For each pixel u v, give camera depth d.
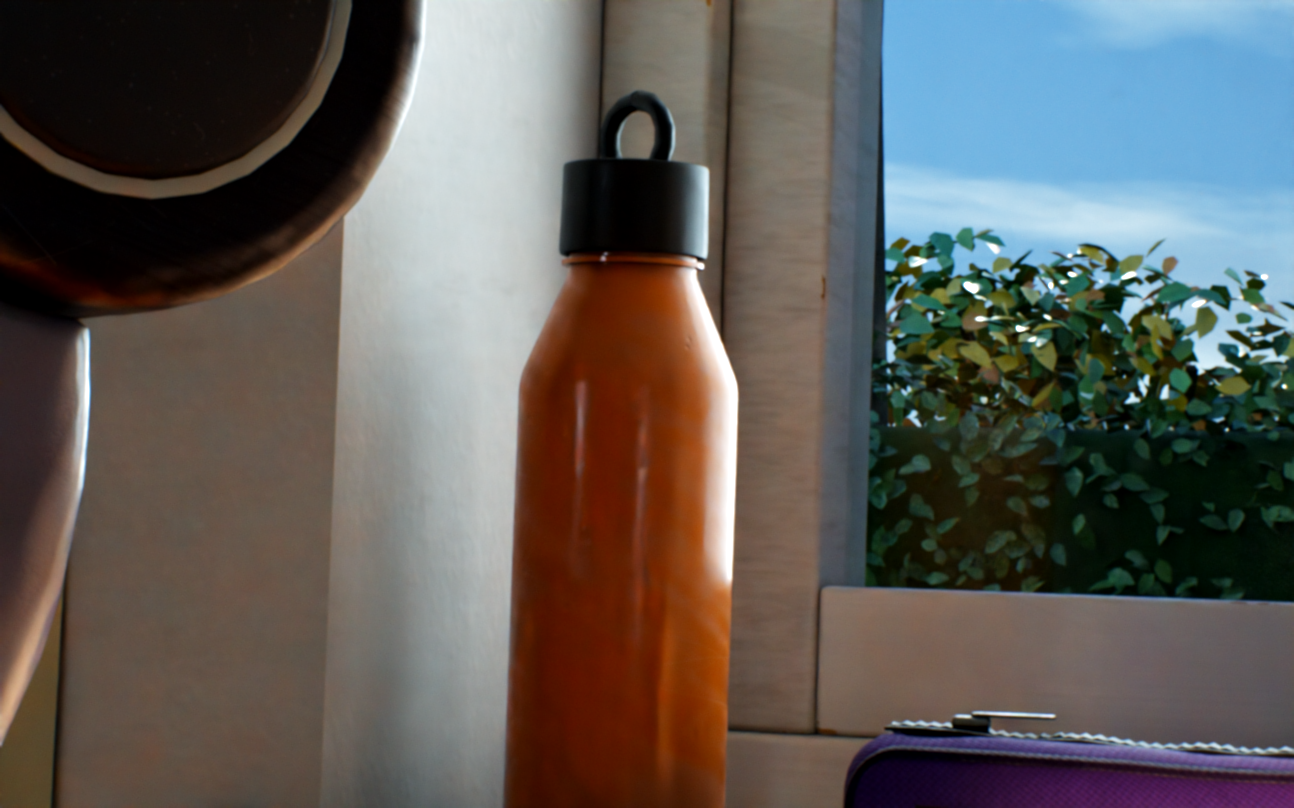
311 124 0.431
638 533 1.111
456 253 1.201
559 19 1.273
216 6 0.421
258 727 1.130
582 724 1.109
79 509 1.166
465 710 1.208
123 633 1.155
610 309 1.126
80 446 0.423
